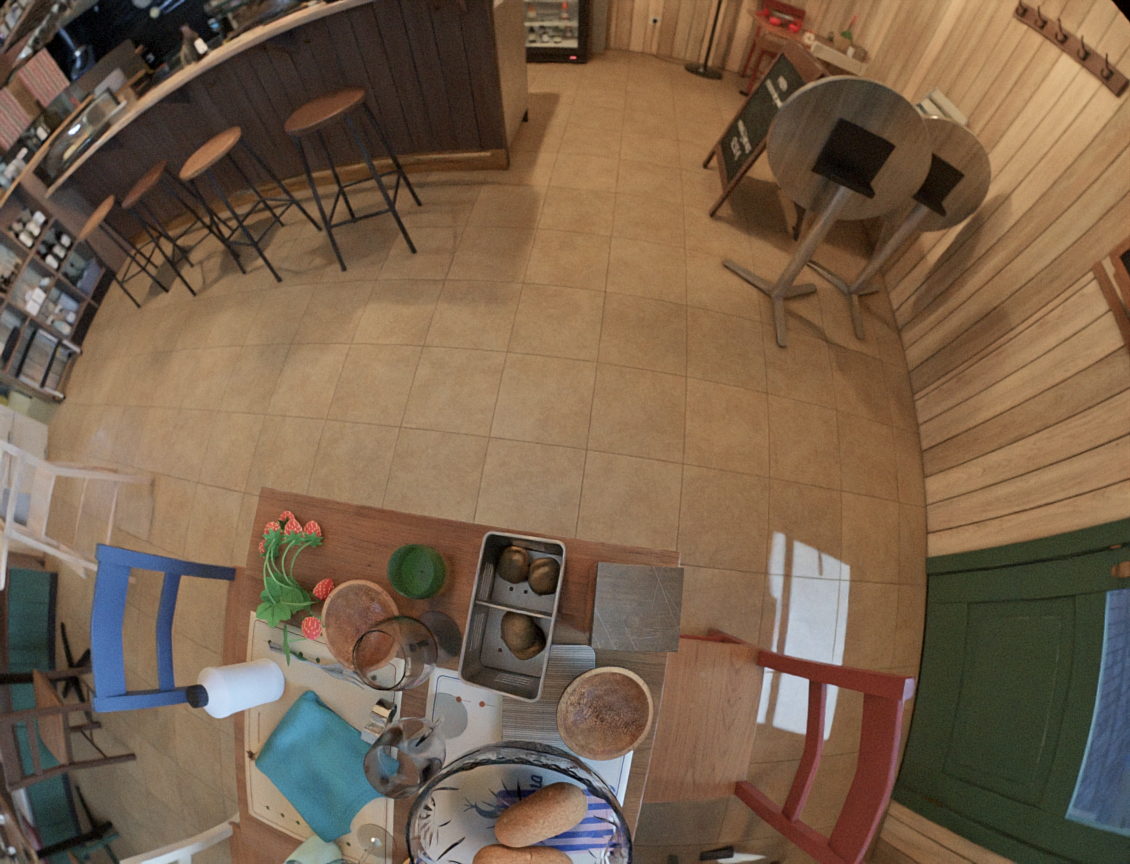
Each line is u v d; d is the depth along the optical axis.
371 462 1.370
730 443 1.378
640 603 0.416
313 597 0.551
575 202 1.643
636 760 0.501
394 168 1.685
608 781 0.493
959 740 0.838
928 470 1.320
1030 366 0.734
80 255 1.393
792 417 1.402
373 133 1.432
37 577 1.051
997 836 0.460
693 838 1.072
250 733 0.496
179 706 1.141
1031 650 0.646
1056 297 0.554
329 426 1.402
